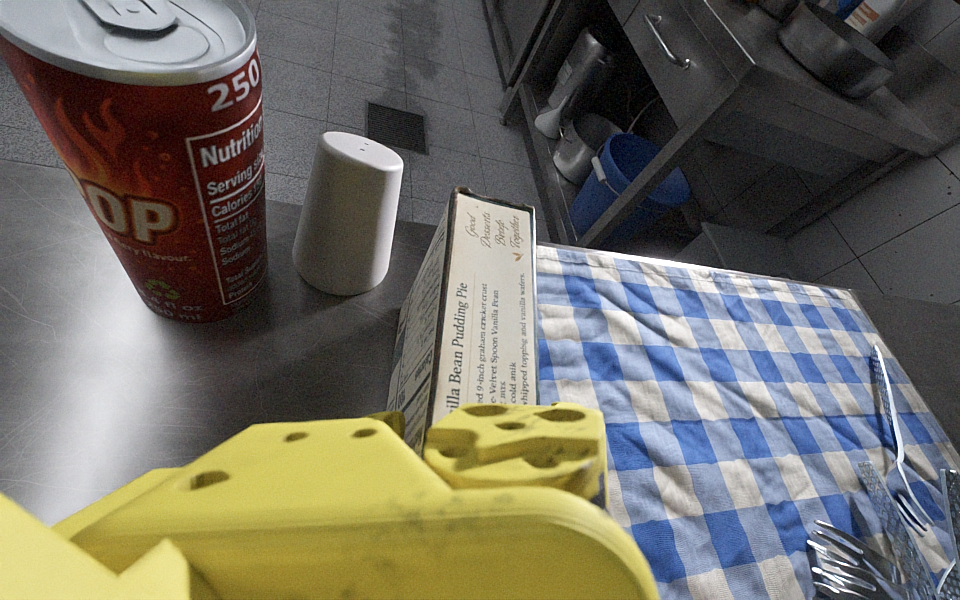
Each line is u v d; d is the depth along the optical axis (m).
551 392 0.228
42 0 0.094
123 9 0.100
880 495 0.263
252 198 0.142
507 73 1.837
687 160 1.735
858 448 0.297
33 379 0.151
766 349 0.319
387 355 0.206
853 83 0.842
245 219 0.145
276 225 0.221
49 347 0.158
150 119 0.097
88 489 0.141
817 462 0.275
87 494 0.141
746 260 1.047
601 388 0.242
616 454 0.222
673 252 1.504
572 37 1.681
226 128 0.111
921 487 0.301
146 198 0.116
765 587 0.214
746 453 0.256
